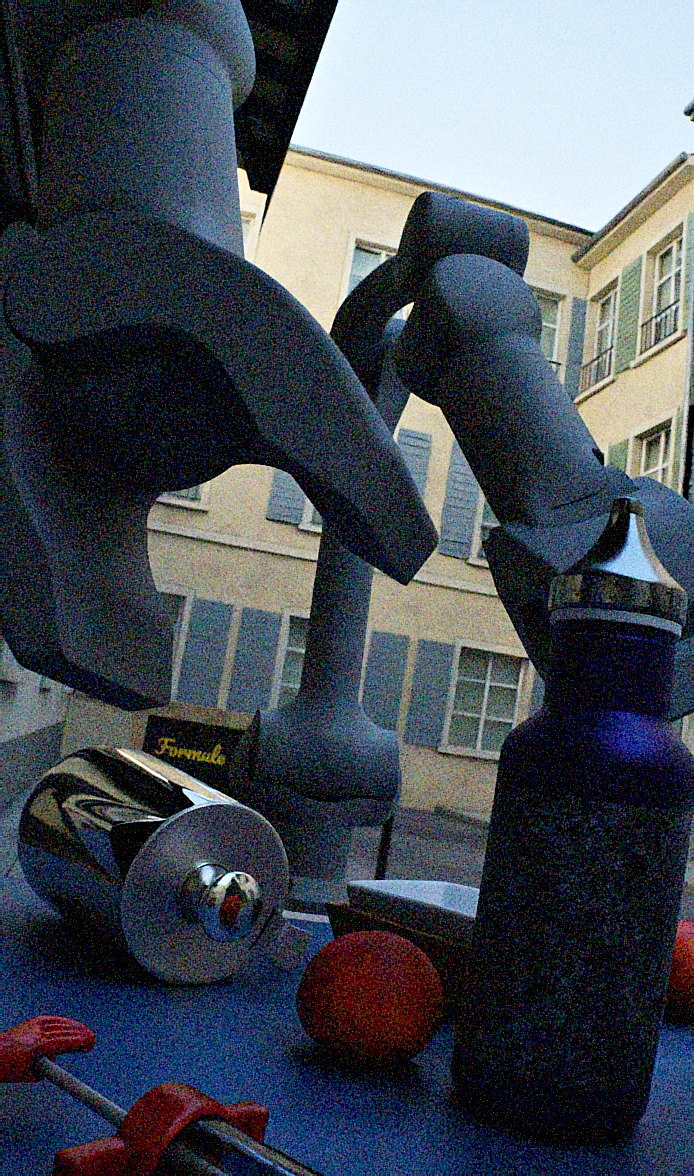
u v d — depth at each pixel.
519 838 0.318
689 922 0.487
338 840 0.674
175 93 0.274
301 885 0.652
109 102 0.268
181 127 0.270
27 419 0.239
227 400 0.255
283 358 0.214
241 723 2.844
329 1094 0.311
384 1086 0.327
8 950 0.423
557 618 0.343
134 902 0.401
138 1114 0.209
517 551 0.441
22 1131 0.244
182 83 0.277
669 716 0.443
